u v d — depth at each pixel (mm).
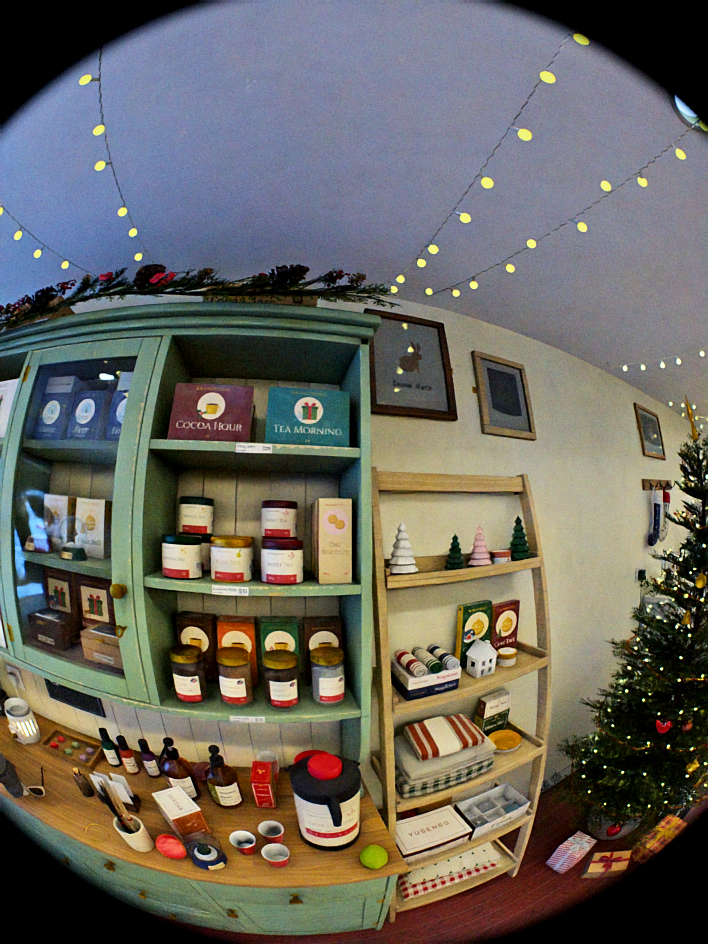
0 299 514
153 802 321
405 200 594
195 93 211
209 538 657
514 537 868
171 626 595
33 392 463
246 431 594
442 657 692
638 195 324
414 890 278
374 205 617
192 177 452
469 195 547
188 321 568
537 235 627
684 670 455
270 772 495
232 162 439
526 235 639
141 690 420
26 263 452
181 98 211
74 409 548
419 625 833
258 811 409
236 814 379
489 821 462
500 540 947
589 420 1194
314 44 144
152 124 251
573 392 1194
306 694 585
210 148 380
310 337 642
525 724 851
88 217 436
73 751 348
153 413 533
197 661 496
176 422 554
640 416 1375
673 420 1627
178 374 657
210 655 593
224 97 247
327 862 254
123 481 497
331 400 642
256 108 298
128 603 456
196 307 557
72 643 462
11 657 311
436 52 151
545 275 786
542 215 548
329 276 616
